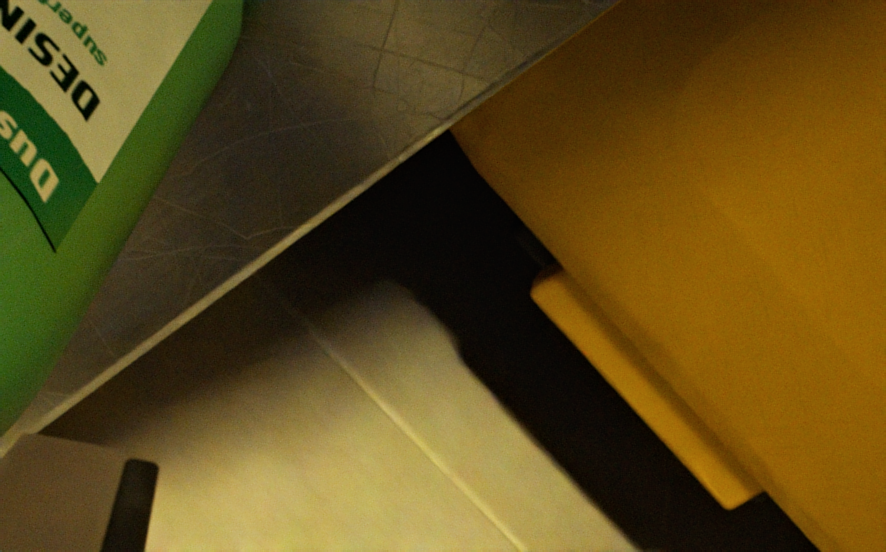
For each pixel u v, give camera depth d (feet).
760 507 3.163
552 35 1.214
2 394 0.903
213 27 1.150
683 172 2.177
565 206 2.243
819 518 2.432
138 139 1.031
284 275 2.430
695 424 2.448
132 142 1.022
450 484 2.489
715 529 3.000
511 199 2.290
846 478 2.379
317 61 1.244
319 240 2.533
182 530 2.048
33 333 0.909
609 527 2.750
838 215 2.179
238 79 1.257
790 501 2.448
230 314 2.302
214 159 1.290
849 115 2.115
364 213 2.654
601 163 2.197
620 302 2.318
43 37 0.976
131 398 2.089
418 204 2.782
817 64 2.090
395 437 2.444
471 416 2.609
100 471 0.409
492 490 2.559
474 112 2.214
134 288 1.351
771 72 2.101
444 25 1.220
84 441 1.999
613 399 2.952
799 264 2.217
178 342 2.200
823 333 2.260
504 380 2.725
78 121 0.970
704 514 2.996
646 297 2.291
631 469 2.886
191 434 2.137
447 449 2.523
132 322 1.365
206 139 1.283
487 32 1.218
